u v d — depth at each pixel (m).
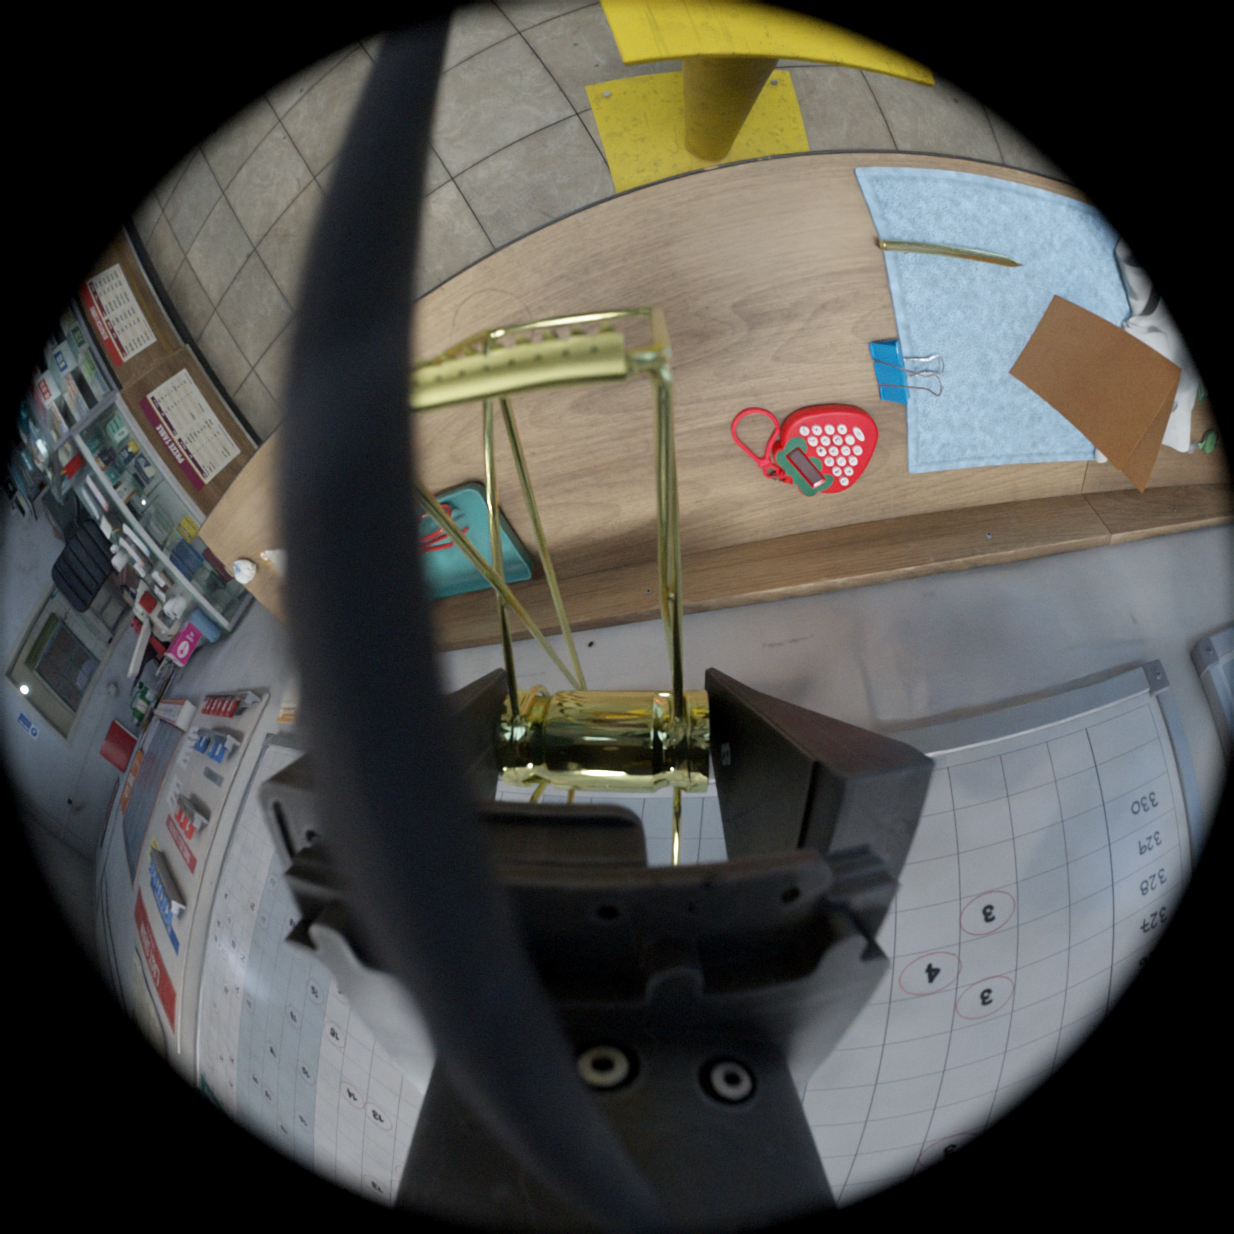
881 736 0.070
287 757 0.531
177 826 0.604
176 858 0.521
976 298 0.180
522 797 0.342
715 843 0.259
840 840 0.058
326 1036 0.210
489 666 0.492
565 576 0.505
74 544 1.090
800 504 0.380
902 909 0.176
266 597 0.657
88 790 1.389
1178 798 0.077
